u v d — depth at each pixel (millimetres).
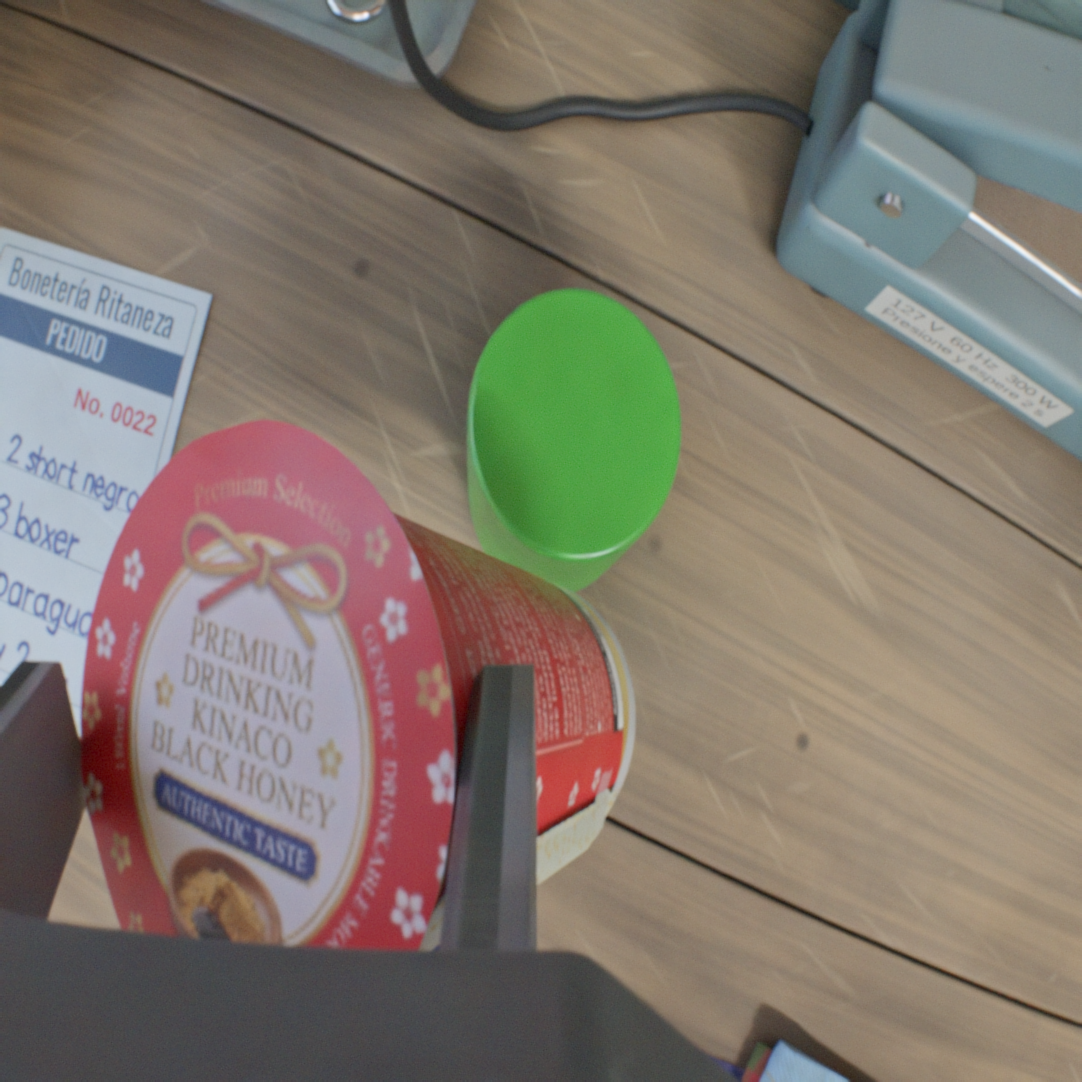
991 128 278
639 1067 68
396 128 372
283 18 352
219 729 128
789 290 381
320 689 122
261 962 70
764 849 353
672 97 386
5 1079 58
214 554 131
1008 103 275
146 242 355
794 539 368
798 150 389
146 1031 64
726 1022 343
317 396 355
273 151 365
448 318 364
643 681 356
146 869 132
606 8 388
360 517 122
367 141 370
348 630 121
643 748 353
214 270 357
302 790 122
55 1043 61
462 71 378
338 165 367
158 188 358
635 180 379
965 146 289
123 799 135
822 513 371
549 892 343
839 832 357
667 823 350
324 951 71
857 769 360
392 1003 67
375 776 118
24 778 121
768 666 361
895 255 325
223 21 370
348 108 371
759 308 378
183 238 357
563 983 69
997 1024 354
